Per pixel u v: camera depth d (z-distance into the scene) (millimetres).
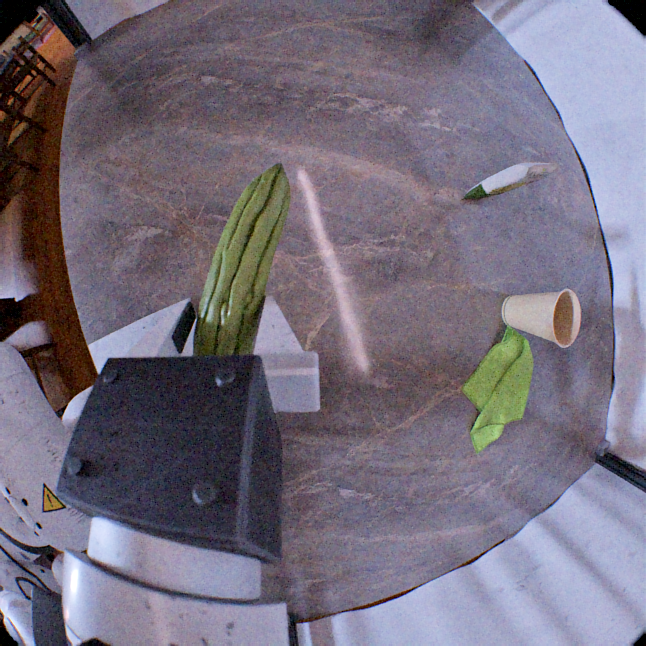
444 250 433
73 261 345
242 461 66
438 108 394
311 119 372
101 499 52
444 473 499
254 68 339
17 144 725
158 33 273
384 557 519
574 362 523
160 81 313
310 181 389
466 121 404
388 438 466
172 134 342
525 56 377
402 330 441
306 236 400
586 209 475
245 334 157
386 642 417
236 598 51
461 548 560
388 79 373
